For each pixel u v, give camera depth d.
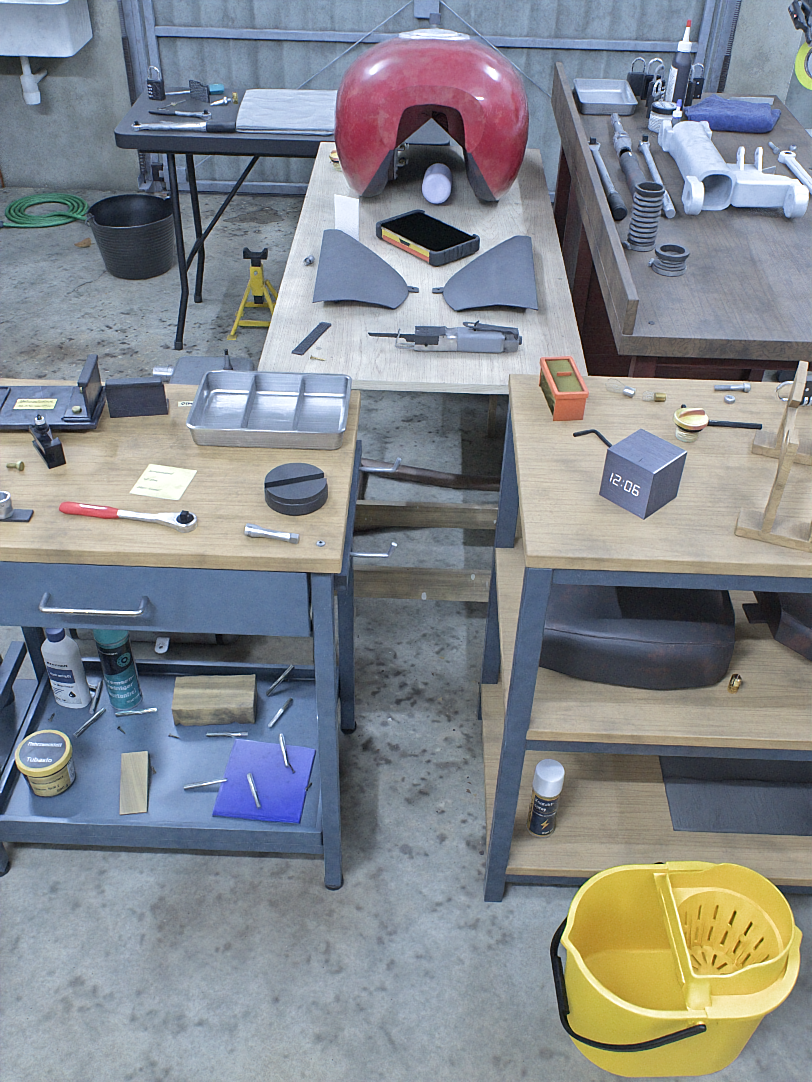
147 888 1.923
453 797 2.097
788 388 1.713
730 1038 1.576
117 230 3.745
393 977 1.799
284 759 1.956
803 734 1.600
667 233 2.157
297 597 1.434
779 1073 1.686
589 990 1.569
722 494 1.478
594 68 4.226
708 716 1.624
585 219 2.260
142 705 2.074
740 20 4.088
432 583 2.240
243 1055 1.691
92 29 4.185
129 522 1.432
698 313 1.875
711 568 1.371
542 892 1.934
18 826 1.832
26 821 1.822
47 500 1.467
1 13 3.828
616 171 2.437
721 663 1.630
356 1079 1.665
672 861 1.854
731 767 2.020
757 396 1.691
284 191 4.558
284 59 4.230
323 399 1.688
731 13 4.069
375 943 1.847
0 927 1.856
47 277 3.915
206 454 1.564
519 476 1.505
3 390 1.645
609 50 4.180
